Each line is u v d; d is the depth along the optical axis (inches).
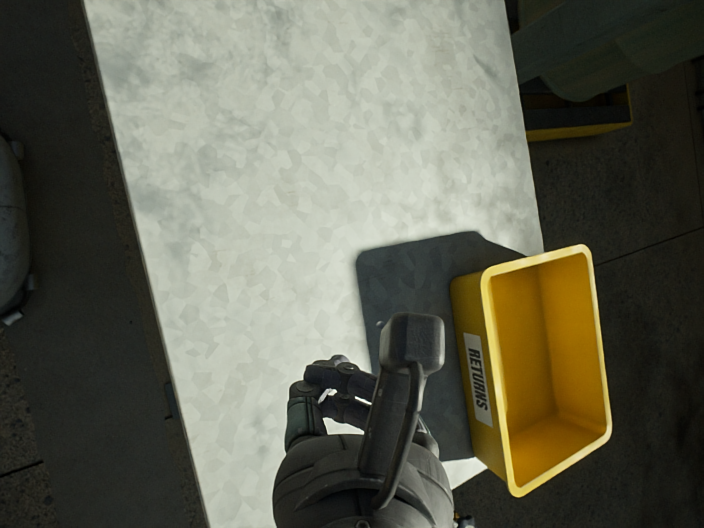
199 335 17.66
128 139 16.50
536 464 23.68
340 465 4.65
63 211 39.43
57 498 38.85
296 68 19.90
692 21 46.75
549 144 72.90
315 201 20.26
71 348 39.57
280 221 19.42
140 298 42.43
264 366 18.96
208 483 17.73
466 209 24.87
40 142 38.65
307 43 20.18
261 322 18.92
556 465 23.41
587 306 25.41
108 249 41.15
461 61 24.86
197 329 17.62
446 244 24.11
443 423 23.82
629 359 83.66
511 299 26.38
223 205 18.20
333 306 20.64
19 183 31.55
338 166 20.88
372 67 21.91
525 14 59.62
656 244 89.22
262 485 18.83
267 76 19.22
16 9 37.90
